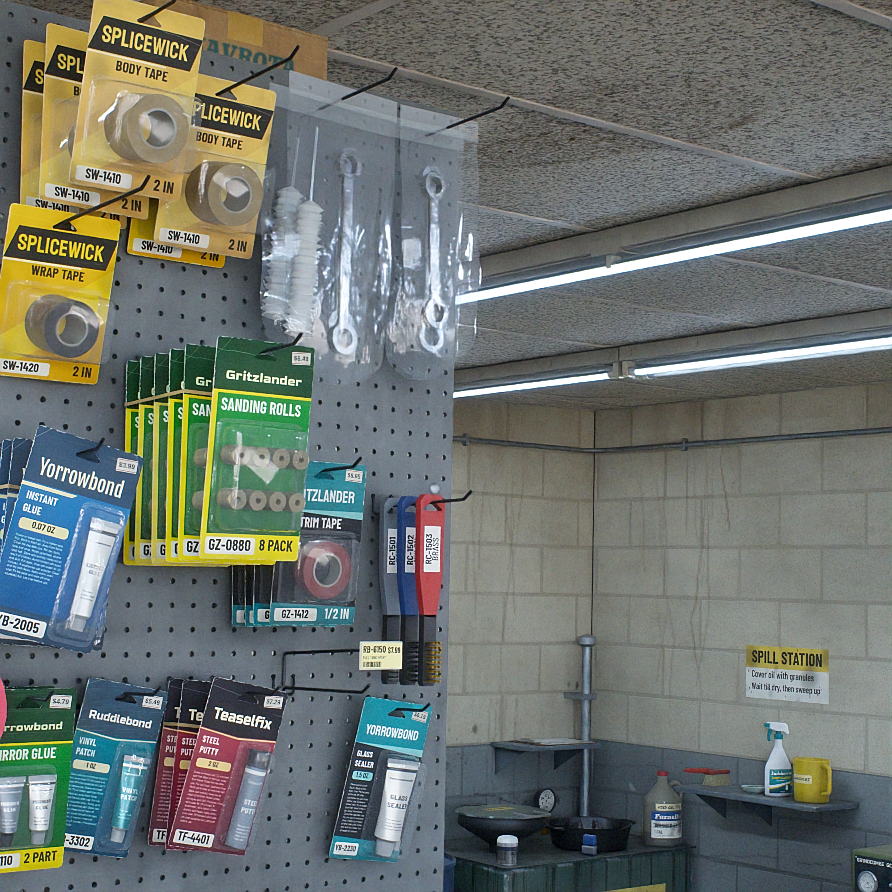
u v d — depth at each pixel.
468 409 6.694
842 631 6.009
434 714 1.911
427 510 1.920
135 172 1.547
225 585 1.747
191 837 1.617
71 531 1.499
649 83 2.492
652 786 6.713
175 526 1.592
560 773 6.905
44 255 1.578
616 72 2.443
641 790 6.760
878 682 5.868
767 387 6.190
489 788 6.663
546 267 3.653
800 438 6.201
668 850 6.365
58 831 1.542
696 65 2.404
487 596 6.708
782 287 4.125
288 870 1.778
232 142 1.675
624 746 6.855
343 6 2.184
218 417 1.538
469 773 6.603
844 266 3.858
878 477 5.928
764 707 6.276
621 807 6.845
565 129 2.753
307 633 1.808
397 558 1.822
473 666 6.643
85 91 1.503
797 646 6.169
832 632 6.045
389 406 1.893
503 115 2.681
